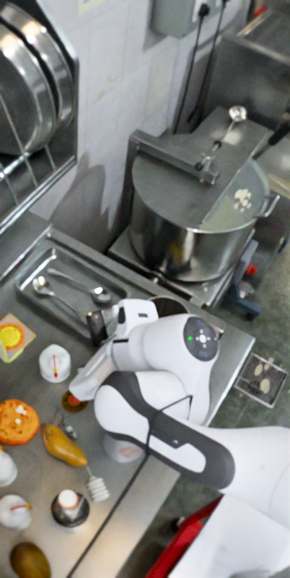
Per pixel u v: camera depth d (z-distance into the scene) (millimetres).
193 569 1019
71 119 769
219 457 539
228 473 533
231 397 2021
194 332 699
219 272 1565
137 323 816
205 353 695
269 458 525
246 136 1897
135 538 894
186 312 1075
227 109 2034
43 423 997
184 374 707
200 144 1545
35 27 638
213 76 1947
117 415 651
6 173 802
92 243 2067
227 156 1526
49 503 928
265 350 2164
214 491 1788
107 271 1265
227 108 2031
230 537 1070
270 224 1864
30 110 683
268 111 1931
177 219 1349
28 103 673
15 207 774
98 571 848
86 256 1271
